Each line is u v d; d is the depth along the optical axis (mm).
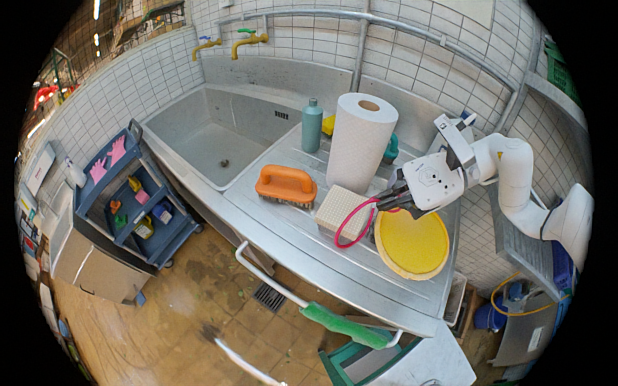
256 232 403
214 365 671
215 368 657
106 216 642
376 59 487
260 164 538
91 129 462
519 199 142
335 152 390
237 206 448
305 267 358
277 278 1098
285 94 792
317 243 396
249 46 695
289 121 812
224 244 1220
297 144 598
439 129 216
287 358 768
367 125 293
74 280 287
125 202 748
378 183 505
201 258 1137
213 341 784
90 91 350
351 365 539
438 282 323
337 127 348
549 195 225
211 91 971
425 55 377
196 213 1361
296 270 354
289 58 651
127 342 543
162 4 417
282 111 792
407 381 240
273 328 891
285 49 631
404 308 294
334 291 327
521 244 209
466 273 856
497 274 649
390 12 332
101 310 604
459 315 787
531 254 181
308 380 668
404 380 245
